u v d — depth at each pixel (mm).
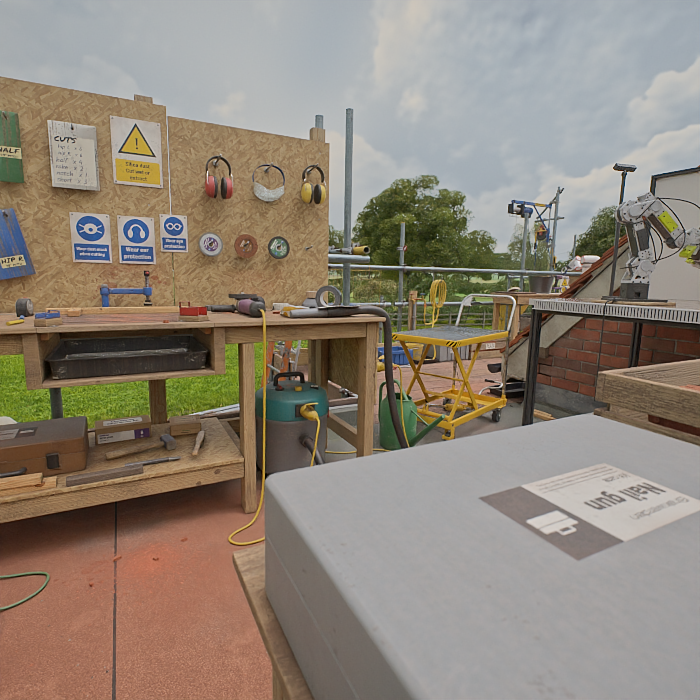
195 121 2060
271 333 1768
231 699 1030
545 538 375
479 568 335
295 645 408
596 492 458
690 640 271
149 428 1987
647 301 1806
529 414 2252
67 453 1610
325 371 2462
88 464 1698
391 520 398
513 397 3708
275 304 2270
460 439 603
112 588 1387
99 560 1519
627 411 812
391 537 372
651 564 343
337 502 428
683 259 2398
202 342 1887
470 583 318
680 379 880
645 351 2665
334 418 2353
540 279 5856
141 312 1936
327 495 441
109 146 1920
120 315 1806
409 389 2893
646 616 290
